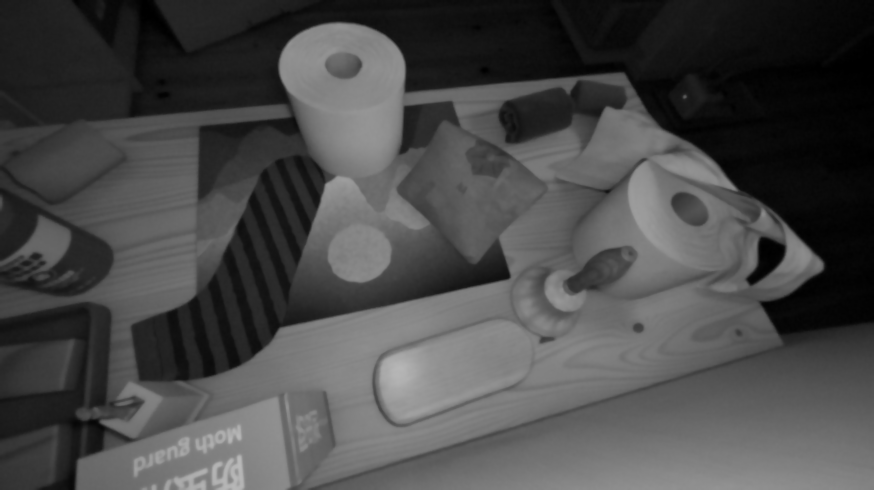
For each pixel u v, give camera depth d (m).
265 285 0.367
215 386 0.330
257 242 0.384
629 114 0.497
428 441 0.332
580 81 0.493
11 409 0.300
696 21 1.499
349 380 0.345
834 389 0.218
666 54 1.644
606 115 0.472
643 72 1.715
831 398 0.203
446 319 0.380
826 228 1.528
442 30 1.751
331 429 0.317
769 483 0.131
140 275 0.361
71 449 0.293
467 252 0.400
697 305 0.421
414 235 0.412
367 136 0.368
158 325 0.343
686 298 0.423
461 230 0.393
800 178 1.630
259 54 1.550
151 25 1.544
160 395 0.264
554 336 0.382
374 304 0.374
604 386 0.371
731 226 0.316
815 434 0.162
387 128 0.379
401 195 0.427
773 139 1.714
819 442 0.153
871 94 1.950
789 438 0.165
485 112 0.505
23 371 0.297
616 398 0.365
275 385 0.336
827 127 1.796
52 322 0.328
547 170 0.476
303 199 0.411
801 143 1.725
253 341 0.345
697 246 0.319
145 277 0.361
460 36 1.749
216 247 0.379
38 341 0.322
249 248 0.381
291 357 0.347
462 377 0.320
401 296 0.381
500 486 0.199
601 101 0.489
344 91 0.338
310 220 0.402
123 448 0.192
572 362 0.377
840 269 1.449
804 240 1.488
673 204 0.363
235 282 0.365
